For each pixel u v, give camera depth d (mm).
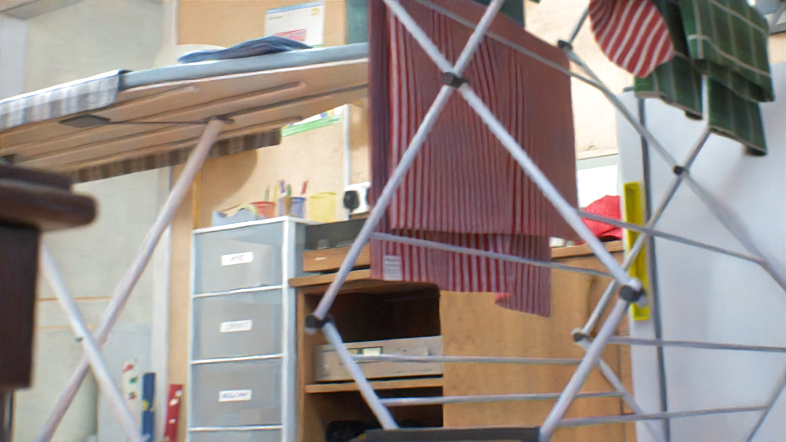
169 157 2108
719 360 1563
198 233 3243
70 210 440
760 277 1553
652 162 1674
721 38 1279
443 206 1239
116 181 5005
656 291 1649
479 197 1298
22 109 1778
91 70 4984
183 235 3824
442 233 1300
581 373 938
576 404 2472
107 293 4865
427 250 1239
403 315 3257
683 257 1620
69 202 440
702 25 1208
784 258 1539
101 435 4633
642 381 1619
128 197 5049
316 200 3357
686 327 1598
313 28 3695
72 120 1743
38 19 4783
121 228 4987
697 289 1599
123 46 5165
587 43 3155
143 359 4880
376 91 1227
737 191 1594
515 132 1434
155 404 3720
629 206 1686
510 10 1627
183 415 3670
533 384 2535
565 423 964
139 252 1829
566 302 2531
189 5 4024
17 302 432
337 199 3510
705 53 1199
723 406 1548
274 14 3798
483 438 959
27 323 434
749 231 1573
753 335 1543
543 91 1498
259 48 1617
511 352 2579
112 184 4983
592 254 2528
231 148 2030
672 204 1644
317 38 3678
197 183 3533
